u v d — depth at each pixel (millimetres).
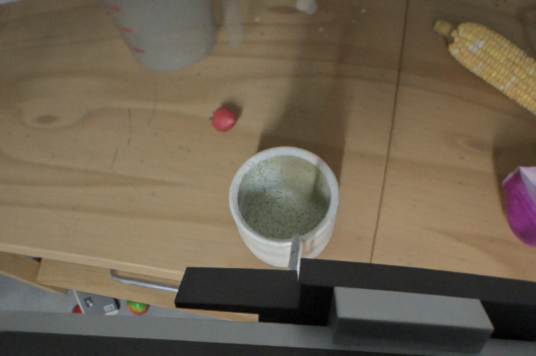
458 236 333
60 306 1285
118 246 354
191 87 362
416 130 342
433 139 341
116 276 463
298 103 353
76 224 360
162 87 365
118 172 361
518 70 298
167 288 457
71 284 1088
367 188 342
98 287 1081
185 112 360
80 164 365
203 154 355
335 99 350
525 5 345
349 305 51
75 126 369
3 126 378
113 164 362
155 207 355
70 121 371
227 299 59
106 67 373
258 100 356
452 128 340
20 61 386
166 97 364
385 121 345
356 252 338
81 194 362
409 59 349
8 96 382
